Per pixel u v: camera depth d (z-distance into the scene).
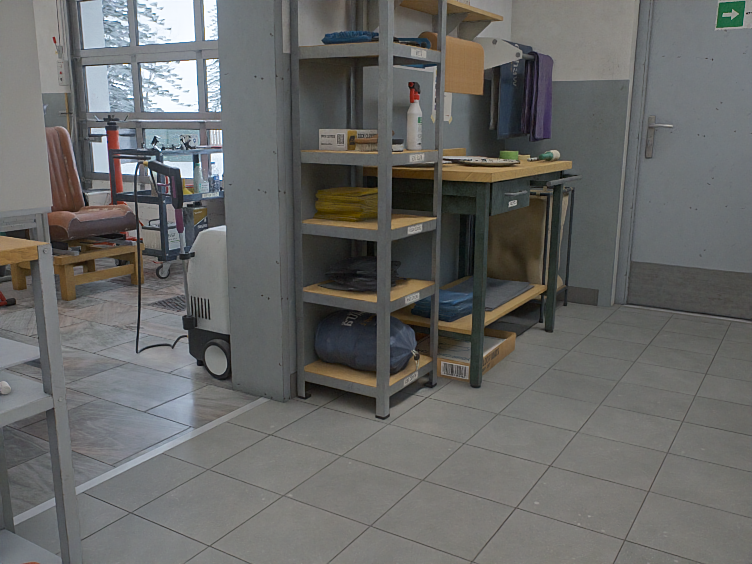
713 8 3.748
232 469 2.233
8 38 2.272
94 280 4.449
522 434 2.497
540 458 2.320
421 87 3.389
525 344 3.510
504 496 2.083
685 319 3.977
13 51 2.291
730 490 2.125
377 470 2.233
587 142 4.108
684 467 2.265
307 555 1.794
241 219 2.693
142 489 2.109
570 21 4.030
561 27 4.063
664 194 4.050
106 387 2.910
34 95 2.371
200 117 5.575
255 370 2.805
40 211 2.448
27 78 2.343
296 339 2.758
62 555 1.600
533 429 2.539
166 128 5.799
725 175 3.868
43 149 2.423
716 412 2.699
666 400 2.812
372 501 2.051
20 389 1.529
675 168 3.993
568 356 3.334
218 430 2.513
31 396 1.491
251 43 2.510
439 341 3.384
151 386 2.924
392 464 2.273
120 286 4.674
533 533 1.896
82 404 2.735
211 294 2.992
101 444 2.399
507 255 3.978
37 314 1.472
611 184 4.082
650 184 4.079
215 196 5.149
